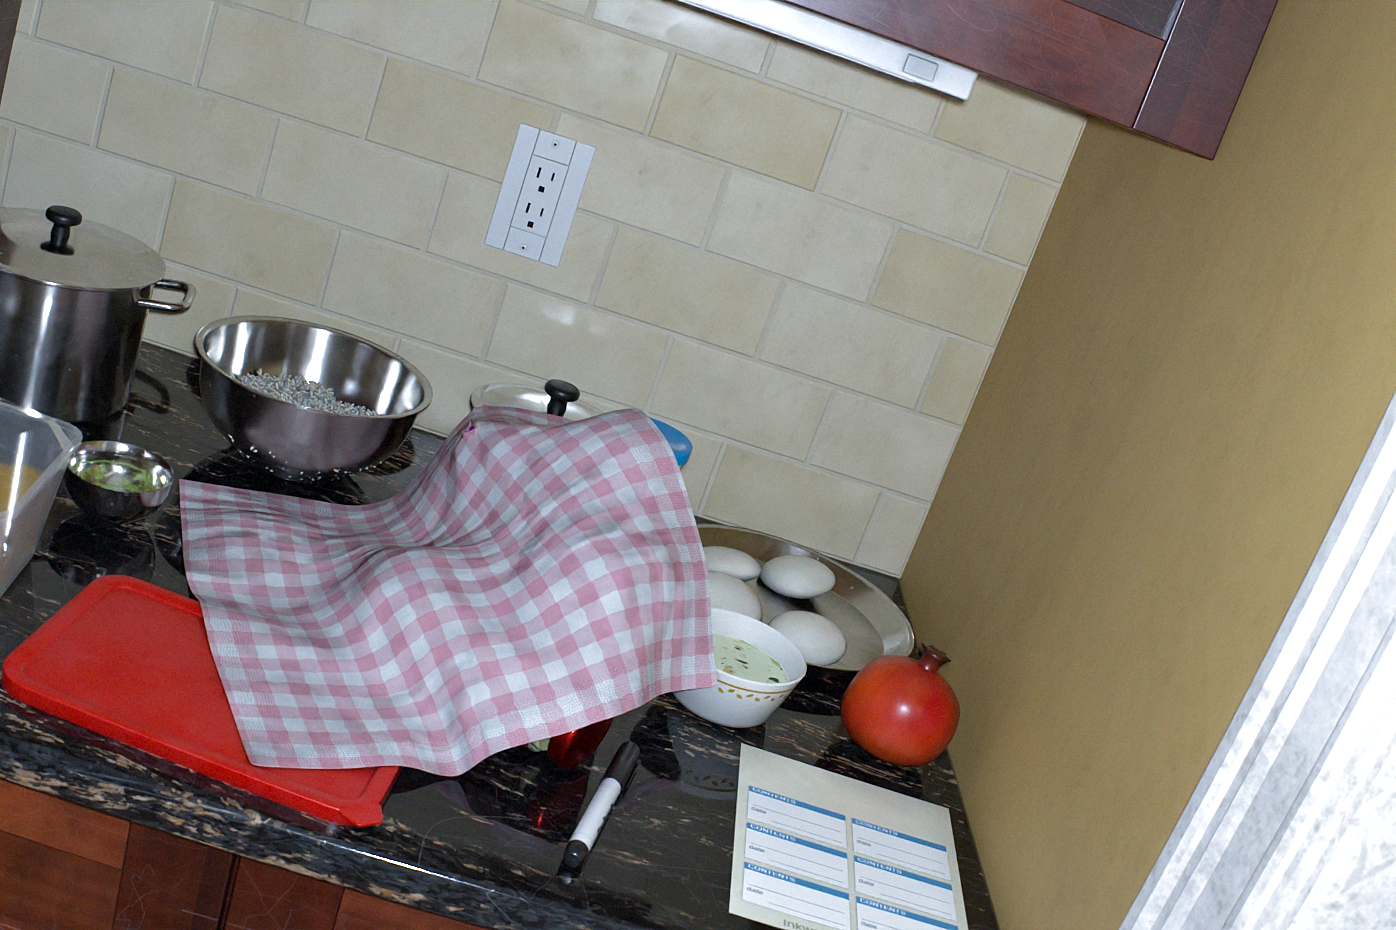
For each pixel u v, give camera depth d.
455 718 0.926
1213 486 0.857
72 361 1.128
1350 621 0.649
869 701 1.077
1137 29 0.962
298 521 1.122
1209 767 0.716
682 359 1.375
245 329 1.253
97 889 0.858
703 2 0.988
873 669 1.091
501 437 1.100
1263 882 0.649
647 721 1.047
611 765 0.955
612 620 0.964
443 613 0.969
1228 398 0.872
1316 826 0.631
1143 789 0.824
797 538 1.438
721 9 0.990
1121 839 0.830
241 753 0.840
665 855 0.905
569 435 1.076
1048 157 1.316
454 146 1.304
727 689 1.047
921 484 1.420
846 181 1.321
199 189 1.312
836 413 1.395
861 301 1.359
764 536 1.382
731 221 1.332
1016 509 1.186
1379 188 0.762
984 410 1.353
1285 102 0.908
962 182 1.323
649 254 1.341
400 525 1.137
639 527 1.015
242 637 0.946
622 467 1.046
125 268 1.155
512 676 0.937
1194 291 0.967
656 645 0.993
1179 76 0.972
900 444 1.406
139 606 0.941
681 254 1.342
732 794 0.996
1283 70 0.924
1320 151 0.842
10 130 1.290
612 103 1.294
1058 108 1.301
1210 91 0.976
